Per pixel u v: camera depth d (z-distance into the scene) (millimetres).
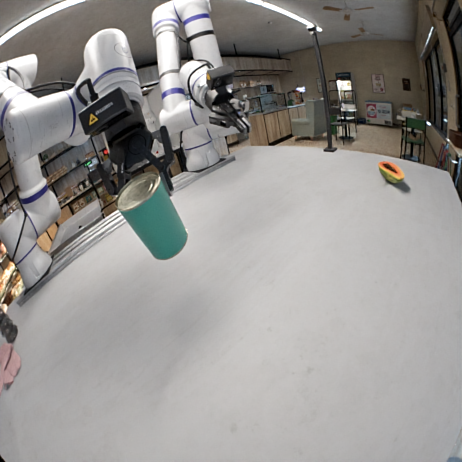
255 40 4610
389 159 661
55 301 431
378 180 539
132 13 1587
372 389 150
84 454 99
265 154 1057
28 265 469
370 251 329
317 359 212
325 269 333
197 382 224
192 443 150
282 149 1073
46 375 213
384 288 256
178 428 168
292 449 126
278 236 447
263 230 481
